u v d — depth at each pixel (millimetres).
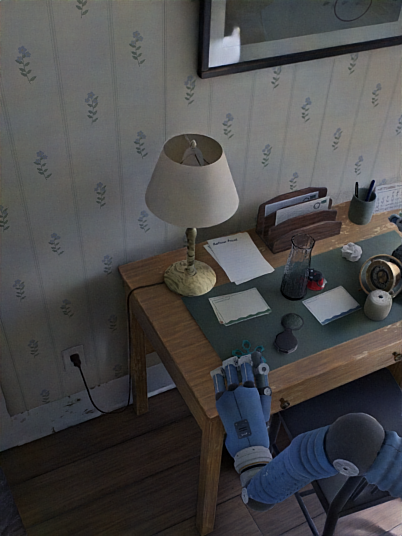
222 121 1871
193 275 1971
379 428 1151
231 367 1604
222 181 1682
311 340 1896
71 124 1641
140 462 2420
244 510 2342
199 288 1957
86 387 2233
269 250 2131
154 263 2031
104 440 2463
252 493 1457
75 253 1937
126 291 2072
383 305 1922
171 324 1877
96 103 1635
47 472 2356
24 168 1660
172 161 1627
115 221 1929
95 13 1480
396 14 1903
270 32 1731
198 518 2211
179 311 1913
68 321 2119
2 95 1503
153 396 2616
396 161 2397
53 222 1820
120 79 1623
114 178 1820
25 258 1858
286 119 1988
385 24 1909
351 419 1152
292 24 1748
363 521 2367
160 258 2049
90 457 2410
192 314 1909
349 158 2255
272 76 1850
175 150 1758
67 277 1986
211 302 1945
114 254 2018
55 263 1925
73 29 1480
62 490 2314
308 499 2399
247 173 2062
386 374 2231
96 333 2227
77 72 1555
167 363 1922
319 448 1192
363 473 1149
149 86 1677
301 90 1938
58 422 2444
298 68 1876
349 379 1981
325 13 1777
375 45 1921
